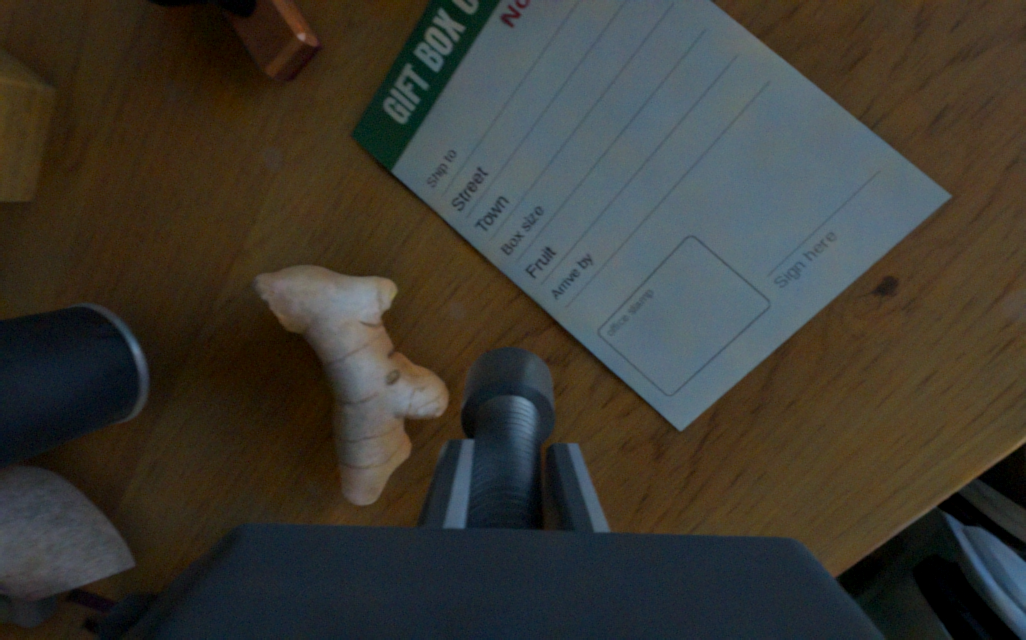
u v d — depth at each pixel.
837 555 0.224
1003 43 0.171
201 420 0.323
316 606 0.063
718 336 0.218
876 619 0.396
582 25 0.207
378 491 0.263
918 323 0.196
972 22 0.172
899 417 0.205
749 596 0.069
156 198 0.294
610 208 0.219
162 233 0.298
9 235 0.338
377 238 0.257
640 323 0.226
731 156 0.201
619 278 0.225
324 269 0.232
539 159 0.224
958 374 0.196
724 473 0.231
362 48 0.238
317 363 0.286
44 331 0.267
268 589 0.065
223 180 0.277
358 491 0.257
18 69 0.291
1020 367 0.189
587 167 0.218
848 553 0.223
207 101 0.269
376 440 0.244
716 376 0.222
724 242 0.209
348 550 0.073
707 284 0.214
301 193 0.264
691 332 0.221
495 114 0.225
